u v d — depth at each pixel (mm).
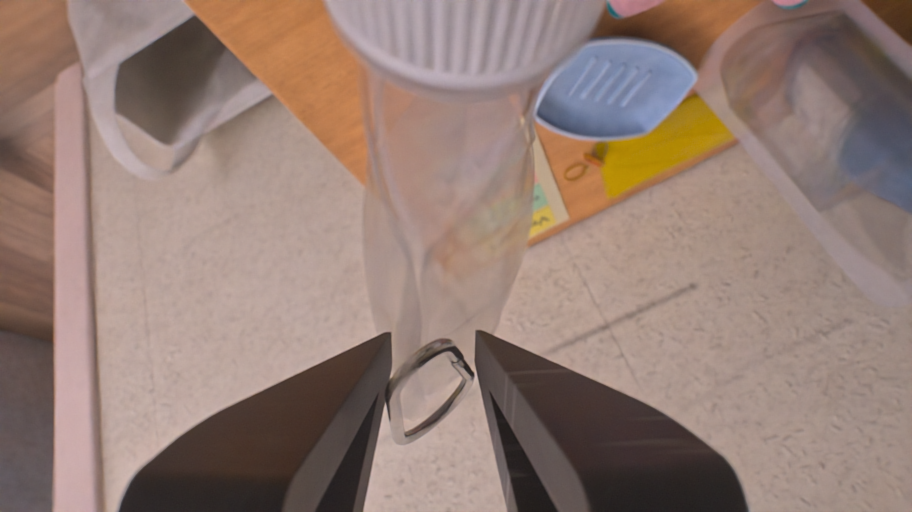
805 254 528
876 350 482
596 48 392
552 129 425
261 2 299
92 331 805
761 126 563
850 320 496
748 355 515
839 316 501
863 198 528
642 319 558
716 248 558
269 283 734
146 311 790
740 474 484
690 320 543
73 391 767
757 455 484
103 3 714
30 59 1045
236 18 302
